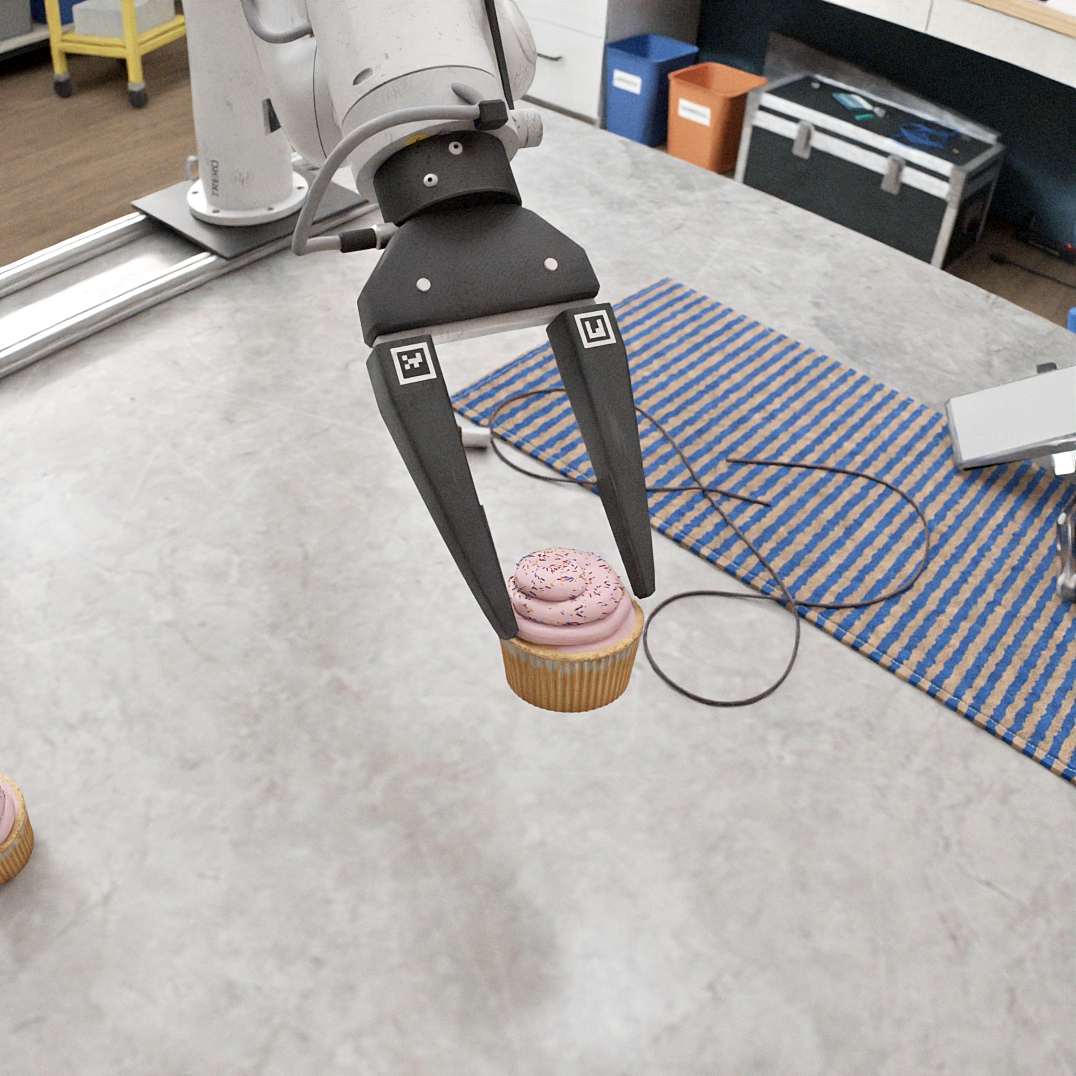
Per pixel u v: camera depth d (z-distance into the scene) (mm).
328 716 630
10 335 910
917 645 698
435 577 722
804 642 700
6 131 3158
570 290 460
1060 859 580
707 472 819
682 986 517
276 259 1029
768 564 743
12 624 660
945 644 700
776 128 2779
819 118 2679
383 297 430
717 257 1090
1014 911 554
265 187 1023
